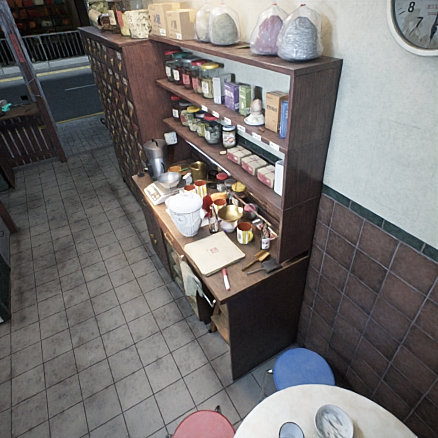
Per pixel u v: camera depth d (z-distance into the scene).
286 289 1.689
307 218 1.433
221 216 1.743
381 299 1.287
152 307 2.457
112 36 2.230
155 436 1.750
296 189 1.283
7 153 4.327
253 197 1.953
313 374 1.532
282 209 1.312
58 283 2.724
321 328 1.783
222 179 2.078
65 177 4.300
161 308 2.444
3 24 3.687
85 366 2.103
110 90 2.740
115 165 4.494
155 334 2.264
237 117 1.450
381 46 0.925
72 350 2.203
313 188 1.338
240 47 1.343
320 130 1.173
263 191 1.440
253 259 1.620
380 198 1.117
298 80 1.001
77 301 2.551
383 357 1.402
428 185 0.947
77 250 3.058
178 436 1.357
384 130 1.010
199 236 1.794
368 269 1.292
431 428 1.297
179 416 1.823
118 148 3.492
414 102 0.898
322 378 1.514
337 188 1.287
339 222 1.348
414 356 1.240
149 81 2.128
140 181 2.349
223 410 1.833
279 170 1.342
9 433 1.814
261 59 1.125
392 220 1.105
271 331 1.866
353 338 1.549
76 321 2.396
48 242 3.187
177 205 1.644
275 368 1.566
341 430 1.081
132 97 2.150
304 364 1.574
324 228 1.451
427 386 1.234
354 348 1.571
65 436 1.780
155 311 2.425
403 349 1.277
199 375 2.006
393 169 1.031
